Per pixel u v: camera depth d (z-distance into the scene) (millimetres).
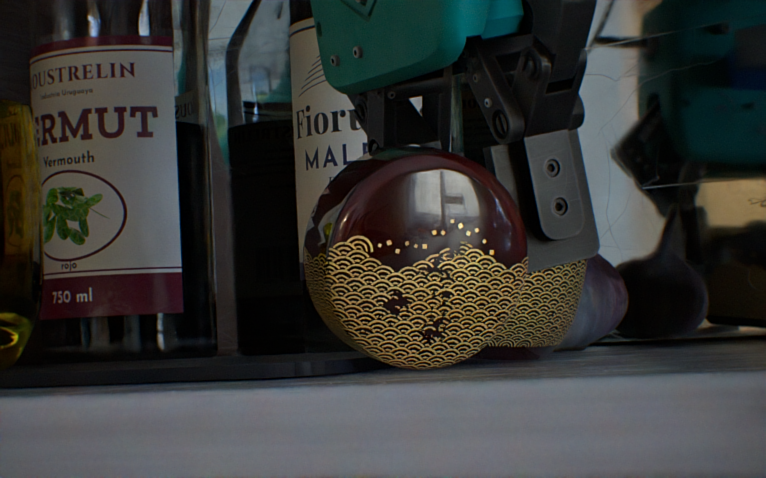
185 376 504
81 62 745
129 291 739
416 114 607
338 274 490
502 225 503
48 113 754
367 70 557
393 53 538
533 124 514
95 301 740
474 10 508
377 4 541
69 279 745
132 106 744
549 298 539
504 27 535
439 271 496
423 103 605
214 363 543
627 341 811
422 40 520
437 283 497
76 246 744
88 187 742
